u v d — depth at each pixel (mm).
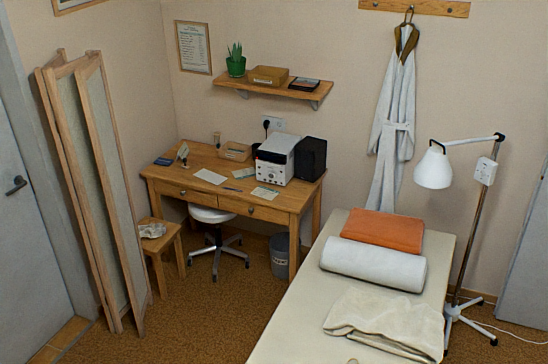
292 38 2763
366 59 2652
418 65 2556
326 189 3206
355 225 2665
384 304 2231
